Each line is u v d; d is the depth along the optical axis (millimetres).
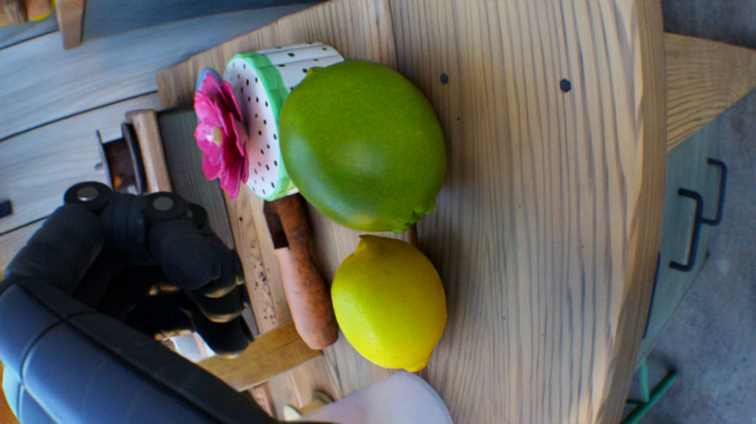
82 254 88
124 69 617
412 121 155
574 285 152
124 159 436
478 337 206
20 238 568
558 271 157
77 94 581
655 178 129
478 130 169
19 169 548
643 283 143
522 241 168
